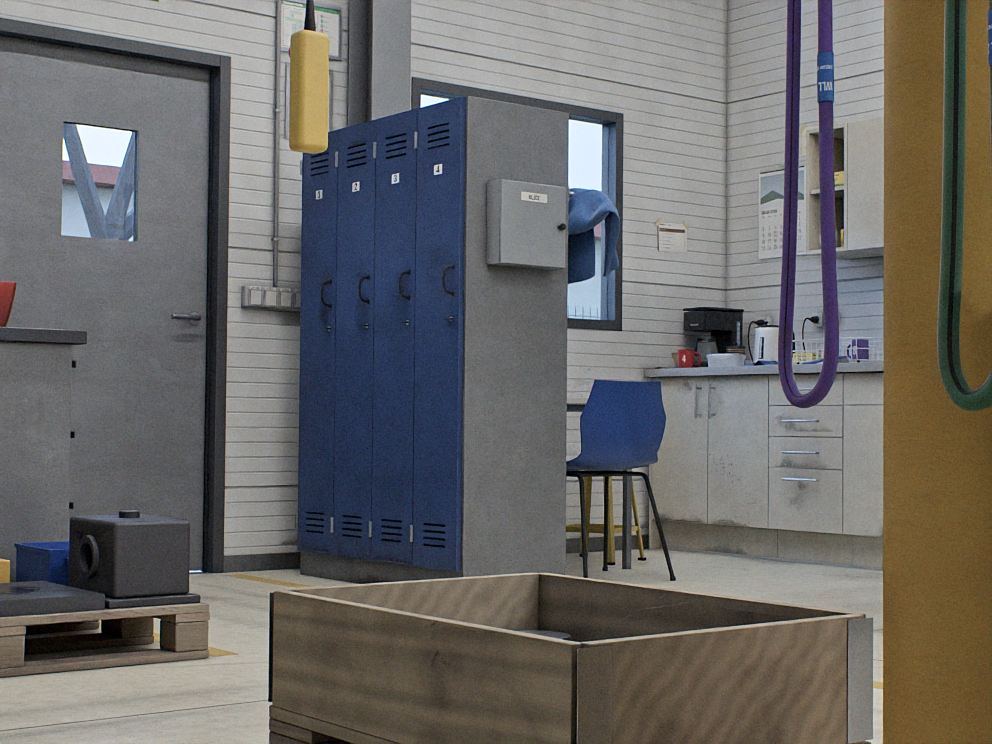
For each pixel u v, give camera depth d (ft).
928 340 6.002
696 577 21.096
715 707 7.153
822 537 23.228
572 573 21.498
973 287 5.909
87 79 20.272
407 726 7.628
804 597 18.747
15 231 19.645
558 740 6.729
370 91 22.568
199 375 21.180
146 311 20.720
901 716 6.067
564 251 18.783
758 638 7.338
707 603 8.673
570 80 25.137
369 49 22.619
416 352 18.860
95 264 20.292
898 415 6.128
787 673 7.457
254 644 14.354
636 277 25.948
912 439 6.050
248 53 21.532
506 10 24.358
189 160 21.149
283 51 21.875
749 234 26.843
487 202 18.422
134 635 14.217
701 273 26.890
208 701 11.410
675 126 26.572
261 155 21.628
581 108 25.244
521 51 24.530
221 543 21.114
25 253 19.719
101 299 20.334
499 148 18.568
